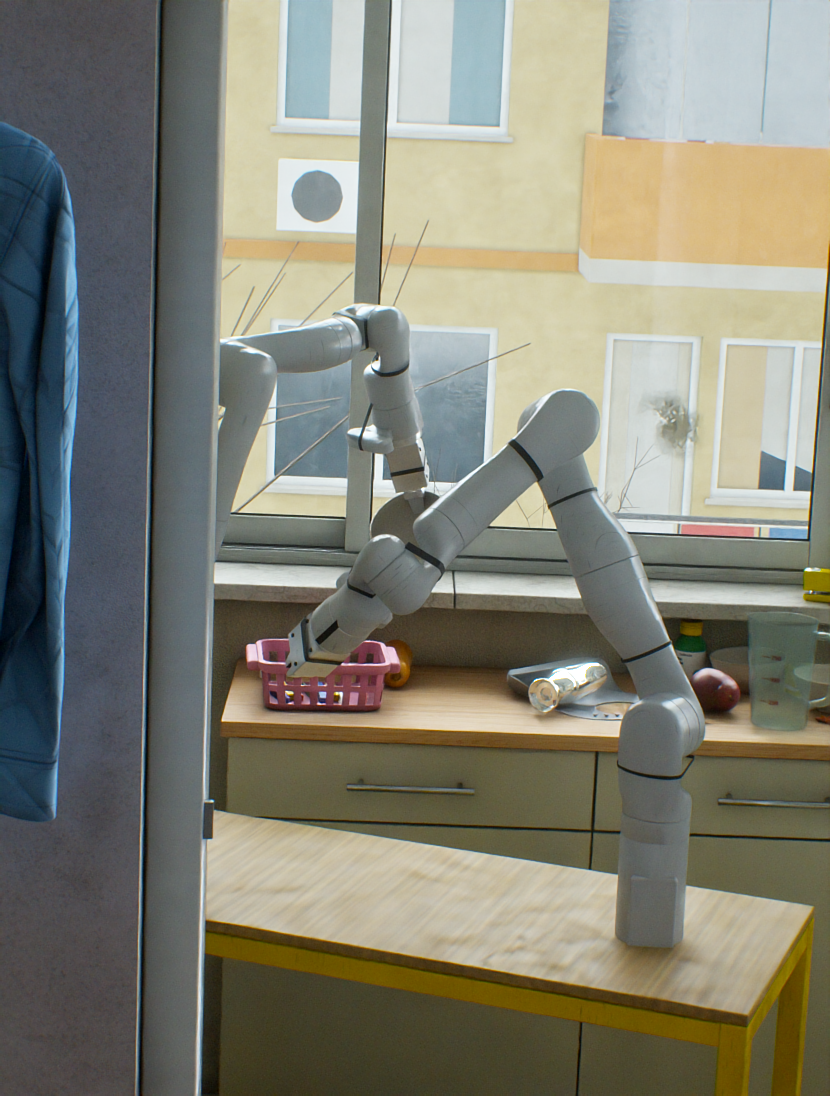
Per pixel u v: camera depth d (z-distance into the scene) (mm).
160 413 2357
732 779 3755
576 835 3771
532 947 3157
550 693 3835
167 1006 2481
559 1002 3049
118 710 2376
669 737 3111
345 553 4174
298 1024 3831
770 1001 3111
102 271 2289
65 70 2251
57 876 2410
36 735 2190
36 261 2096
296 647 3242
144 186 2273
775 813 3767
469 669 4099
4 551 2149
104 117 2260
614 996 3019
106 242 2283
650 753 3125
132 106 2258
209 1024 4250
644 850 3154
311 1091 3854
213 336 2343
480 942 3167
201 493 2373
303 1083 3852
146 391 2312
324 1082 3852
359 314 3547
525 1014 3831
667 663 3177
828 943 3811
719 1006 2986
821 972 3820
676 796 3131
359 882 3375
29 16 2241
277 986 3818
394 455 3635
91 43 2246
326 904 3283
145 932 2465
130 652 2364
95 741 2382
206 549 2385
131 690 2372
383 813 3762
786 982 3358
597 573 3144
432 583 3049
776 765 3751
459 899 3325
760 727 3817
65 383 2123
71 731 2380
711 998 3011
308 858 3466
